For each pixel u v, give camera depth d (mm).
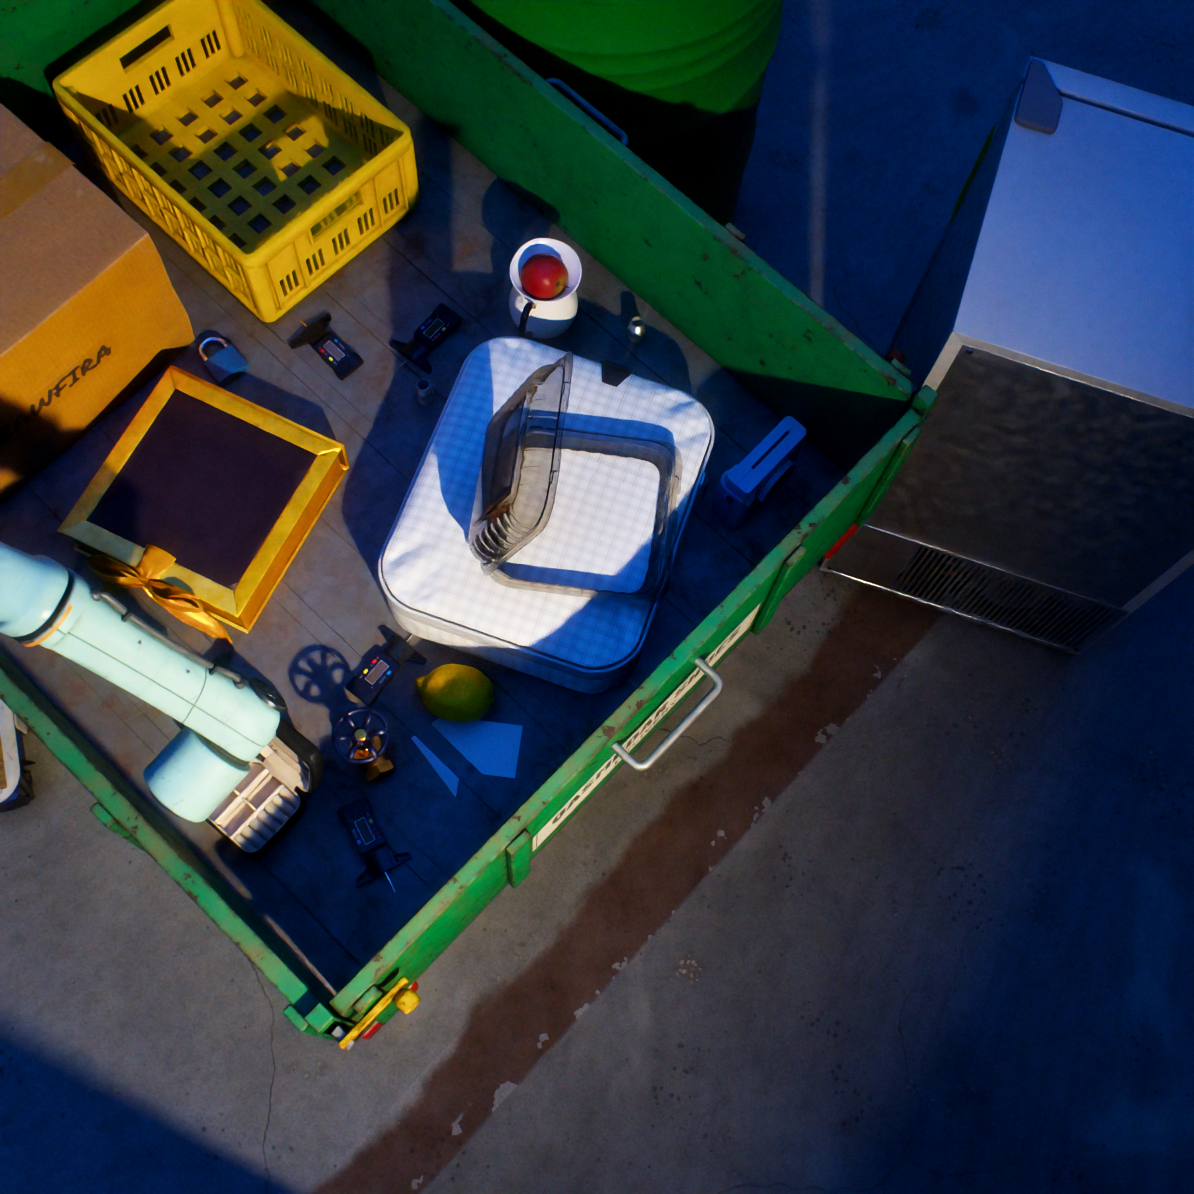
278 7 2176
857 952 2281
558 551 1745
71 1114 2111
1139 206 1801
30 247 1701
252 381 1946
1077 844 2372
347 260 2005
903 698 2441
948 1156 2182
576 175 1914
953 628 2494
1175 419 1734
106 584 1816
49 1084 2123
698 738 2388
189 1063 2148
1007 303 1735
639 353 2004
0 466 1792
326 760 1765
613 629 1723
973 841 2360
